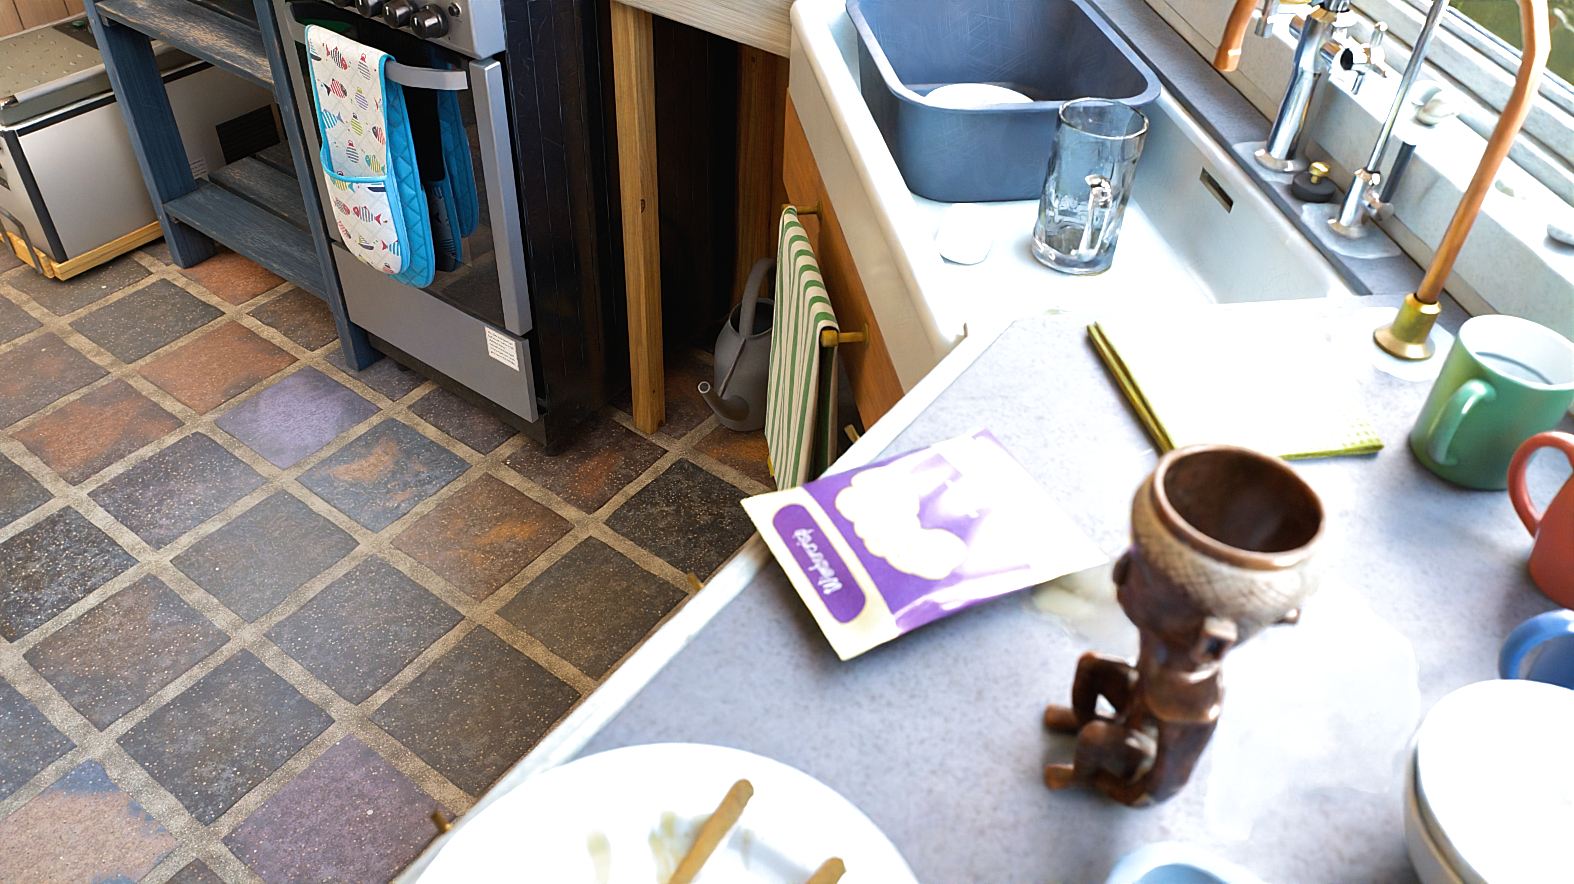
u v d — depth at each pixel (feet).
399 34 5.508
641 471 7.079
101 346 7.773
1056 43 4.815
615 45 5.715
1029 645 2.217
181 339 7.877
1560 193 3.142
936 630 2.235
